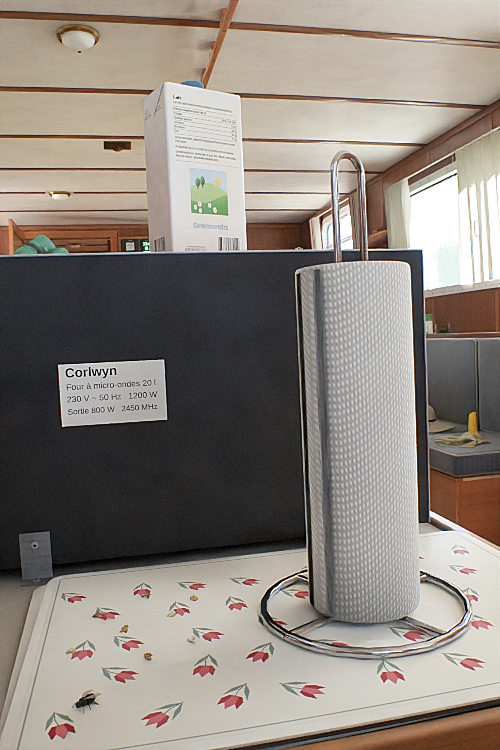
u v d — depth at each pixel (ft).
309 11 6.926
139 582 1.558
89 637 1.269
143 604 1.423
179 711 0.996
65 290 1.658
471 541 1.735
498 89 9.424
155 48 7.670
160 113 2.107
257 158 12.743
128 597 1.467
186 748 0.904
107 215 17.763
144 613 1.375
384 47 7.897
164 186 2.116
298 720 0.958
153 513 1.735
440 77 8.913
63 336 1.662
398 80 8.983
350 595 1.236
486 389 9.424
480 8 6.953
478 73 8.800
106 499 1.706
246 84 8.932
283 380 1.796
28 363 1.646
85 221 18.471
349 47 7.867
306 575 1.523
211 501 1.769
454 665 1.092
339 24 7.253
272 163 13.164
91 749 0.906
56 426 1.669
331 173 1.267
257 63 8.243
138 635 1.270
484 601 1.346
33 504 1.666
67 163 12.438
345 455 1.220
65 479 1.681
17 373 1.642
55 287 1.652
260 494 1.798
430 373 11.098
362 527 1.221
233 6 6.371
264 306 1.774
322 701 1.006
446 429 9.750
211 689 1.058
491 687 1.015
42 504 1.671
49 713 1.002
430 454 8.597
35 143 11.084
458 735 0.942
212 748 0.902
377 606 1.229
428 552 1.669
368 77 8.842
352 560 1.230
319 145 12.024
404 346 1.235
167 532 1.746
